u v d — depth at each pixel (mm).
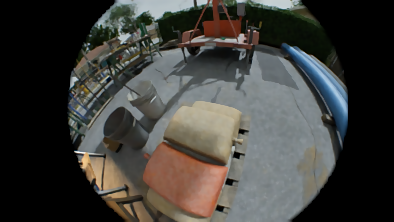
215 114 509
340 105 393
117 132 434
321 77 737
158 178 300
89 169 248
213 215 287
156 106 813
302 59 1206
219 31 1341
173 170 327
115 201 191
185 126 470
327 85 620
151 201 280
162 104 918
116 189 329
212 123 469
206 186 284
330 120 526
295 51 1473
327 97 615
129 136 536
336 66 1200
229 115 602
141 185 389
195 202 240
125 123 497
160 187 273
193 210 218
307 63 1062
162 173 316
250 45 1030
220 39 1292
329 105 578
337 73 1213
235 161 489
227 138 420
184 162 353
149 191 320
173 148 439
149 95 694
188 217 236
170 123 504
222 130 442
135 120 605
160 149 404
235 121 511
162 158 366
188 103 833
